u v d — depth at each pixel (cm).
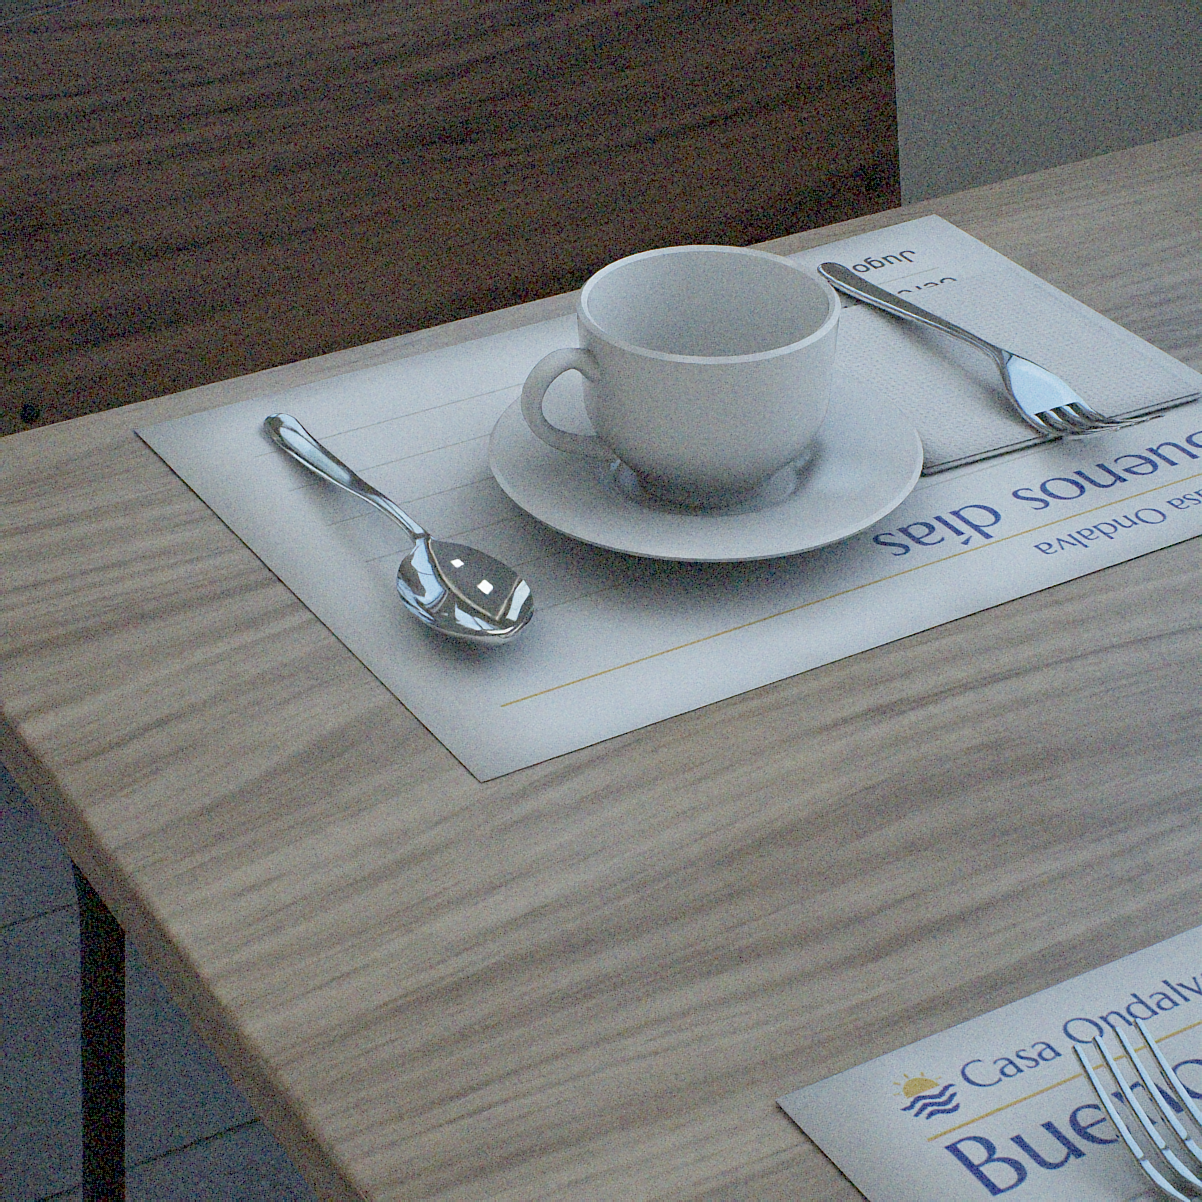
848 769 86.2
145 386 125.6
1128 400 104.9
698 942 79.3
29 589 94.8
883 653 91.5
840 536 93.4
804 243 117.0
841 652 91.4
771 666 90.8
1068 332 109.5
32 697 89.5
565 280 136.6
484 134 132.1
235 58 124.1
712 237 139.5
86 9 119.1
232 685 90.0
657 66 135.2
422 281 132.7
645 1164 71.9
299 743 87.3
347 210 129.5
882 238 117.1
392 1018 76.6
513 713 88.6
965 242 116.8
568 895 81.1
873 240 117.0
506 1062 75.1
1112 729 87.9
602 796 85.0
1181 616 93.3
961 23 164.4
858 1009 76.9
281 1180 179.6
